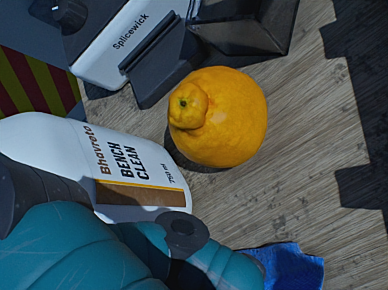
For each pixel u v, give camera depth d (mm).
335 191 201
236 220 238
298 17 237
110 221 194
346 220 194
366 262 184
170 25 285
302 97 224
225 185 249
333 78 214
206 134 192
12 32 429
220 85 194
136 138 262
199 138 194
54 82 795
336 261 194
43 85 789
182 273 73
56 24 429
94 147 208
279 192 222
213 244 77
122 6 265
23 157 167
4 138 169
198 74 201
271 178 227
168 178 247
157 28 283
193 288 73
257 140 206
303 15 235
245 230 232
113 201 193
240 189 240
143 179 222
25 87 773
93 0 290
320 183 207
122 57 302
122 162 218
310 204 208
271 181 227
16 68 721
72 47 298
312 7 232
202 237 77
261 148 236
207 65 281
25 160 166
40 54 473
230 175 248
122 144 235
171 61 283
